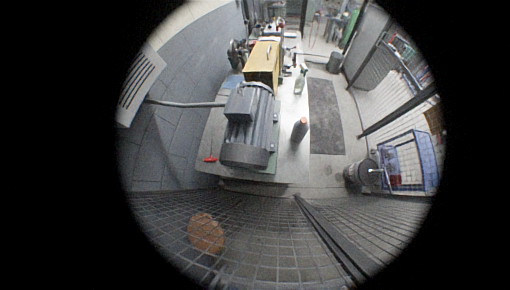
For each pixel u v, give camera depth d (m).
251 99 0.347
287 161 0.659
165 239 0.407
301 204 0.804
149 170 0.411
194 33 0.556
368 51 1.071
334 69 1.835
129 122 0.210
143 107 0.359
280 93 0.838
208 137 0.712
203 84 0.842
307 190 1.229
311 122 1.530
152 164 0.434
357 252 0.184
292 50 1.084
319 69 1.965
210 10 0.592
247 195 1.034
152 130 0.433
